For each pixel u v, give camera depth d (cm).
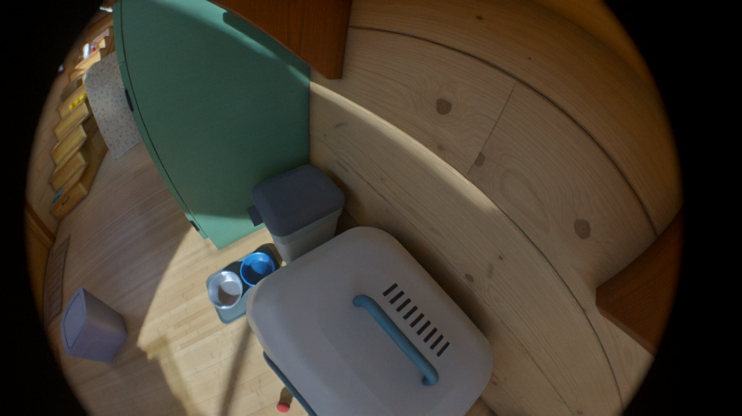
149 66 17.3
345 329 23.8
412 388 19.4
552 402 18.2
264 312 25.3
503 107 17.8
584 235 13.9
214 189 50.5
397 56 25.4
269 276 29.8
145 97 21.0
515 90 15.4
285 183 50.8
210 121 36.9
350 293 27.0
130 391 21.2
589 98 8.0
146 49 14.1
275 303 25.4
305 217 45.5
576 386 13.1
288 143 58.0
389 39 24.4
